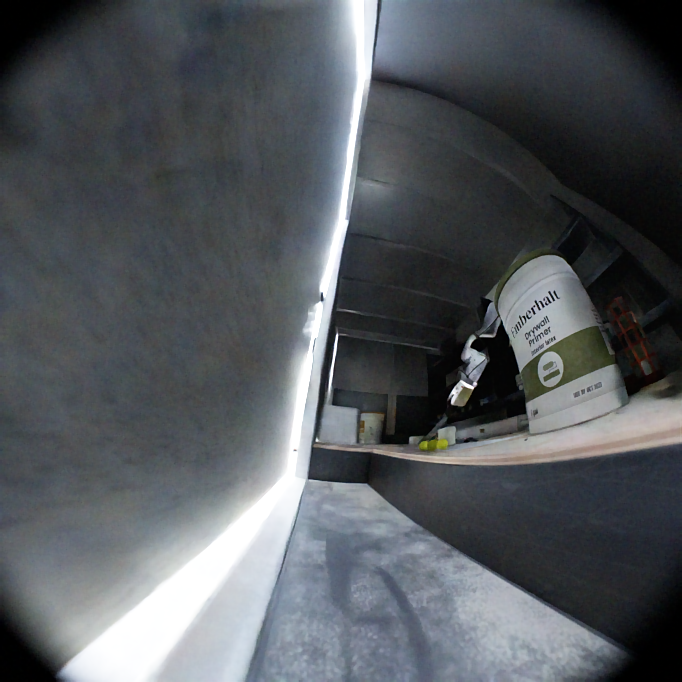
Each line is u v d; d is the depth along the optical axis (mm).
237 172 81
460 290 1970
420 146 708
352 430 1055
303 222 306
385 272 1983
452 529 116
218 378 134
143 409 51
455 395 679
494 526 67
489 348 1809
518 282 266
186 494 66
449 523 128
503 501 78
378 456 514
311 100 95
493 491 98
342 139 418
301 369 619
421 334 2945
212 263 101
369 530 181
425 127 543
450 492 164
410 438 1546
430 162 812
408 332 2947
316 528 181
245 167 86
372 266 1938
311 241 421
